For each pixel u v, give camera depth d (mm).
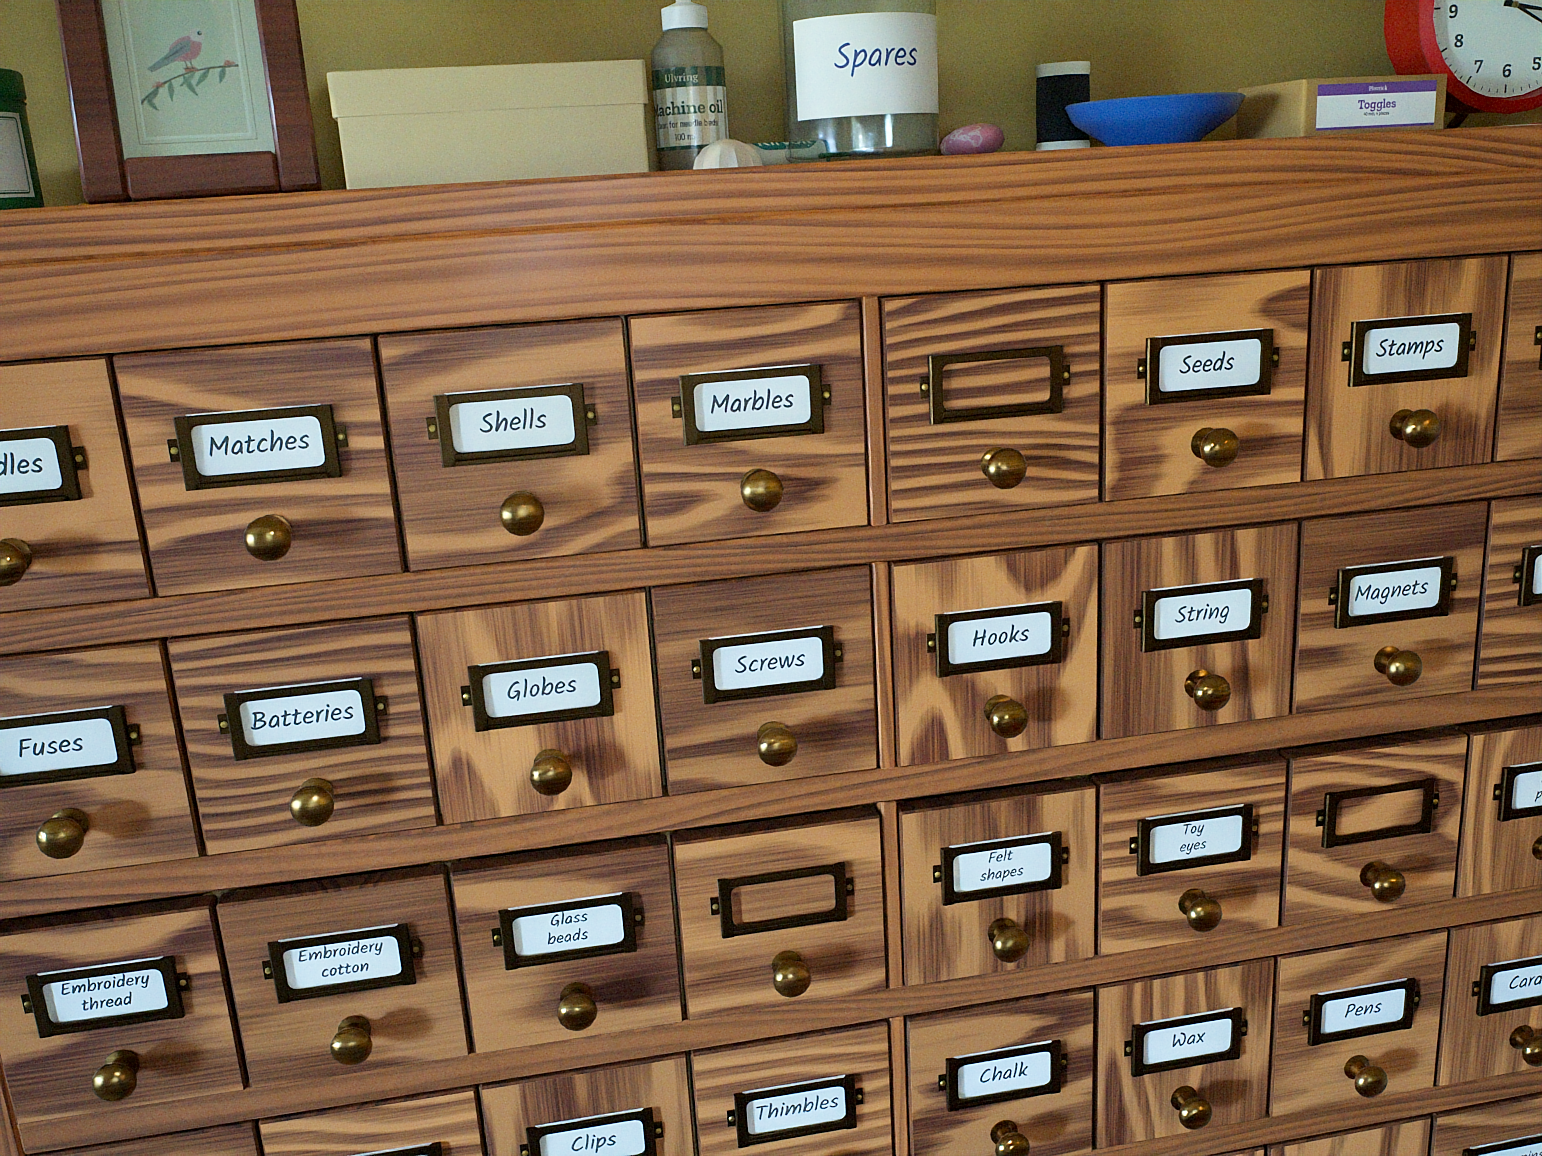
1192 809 731
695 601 651
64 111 703
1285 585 706
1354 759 742
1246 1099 793
